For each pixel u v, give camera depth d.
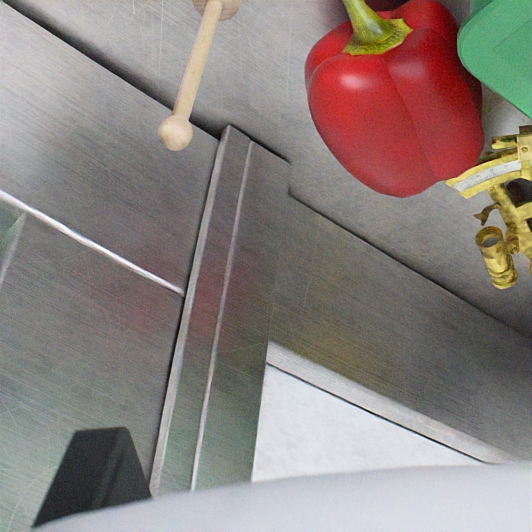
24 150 0.349
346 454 0.423
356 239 0.496
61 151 0.364
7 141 0.345
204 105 0.434
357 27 0.357
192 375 0.338
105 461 0.061
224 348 0.358
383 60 0.349
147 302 0.354
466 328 0.525
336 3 0.392
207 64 0.416
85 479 0.059
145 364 0.336
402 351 0.471
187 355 0.342
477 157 0.378
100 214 0.361
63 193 0.353
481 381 0.506
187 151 0.422
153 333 0.348
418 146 0.359
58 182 0.354
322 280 0.456
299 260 0.452
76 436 0.065
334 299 0.455
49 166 0.355
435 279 0.529
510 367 0.535
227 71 0.419
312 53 0.372
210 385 0.341
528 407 0.525
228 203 0.408
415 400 0.455
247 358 0.364
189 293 0.365
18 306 0.308
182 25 0.400
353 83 0.339
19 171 0.342
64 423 0.295
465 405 0.483
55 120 0.370
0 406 0.280
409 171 0.367
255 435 0.343
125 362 0.330
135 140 0.400
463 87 0.353
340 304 0.456
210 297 0.368
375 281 0.488
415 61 0.345
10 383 0.288
